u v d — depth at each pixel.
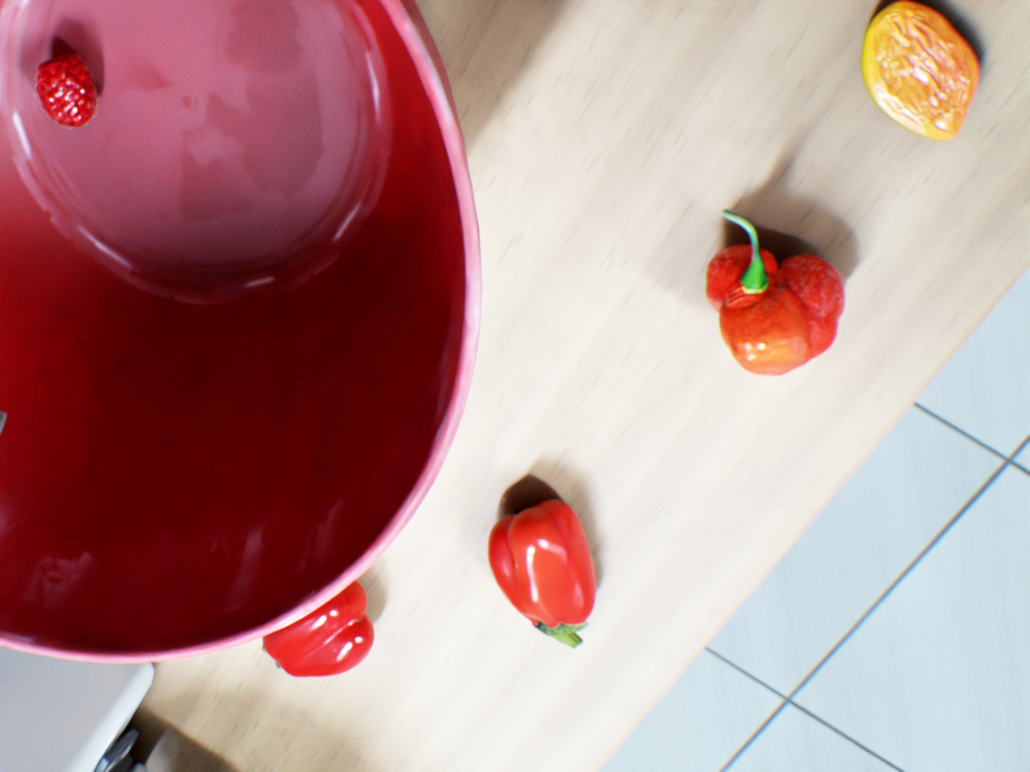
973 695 1.421
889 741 1.468
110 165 0.622
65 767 0.646
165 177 0.616
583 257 0.574
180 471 0.586
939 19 0.495
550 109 0.557
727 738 1.527
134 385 0.617
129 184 0.623
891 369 0.551
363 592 0.649
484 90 0.562
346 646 0.647
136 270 0.634
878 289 0.542
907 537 1.384
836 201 0.535
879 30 0.502
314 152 0.590
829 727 1.485
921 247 0.531
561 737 0.660
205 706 0.721
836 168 0.531
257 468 0.570
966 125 0.511
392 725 0.688
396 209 0.573
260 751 0.720
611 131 0.552
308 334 0.598
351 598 0.644
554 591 0.606
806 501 0.581
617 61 0.542
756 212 0.546
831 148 0.529
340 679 0.688
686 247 0.559
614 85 0.546
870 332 0.548
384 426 0.524
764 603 1.457
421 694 0.676
